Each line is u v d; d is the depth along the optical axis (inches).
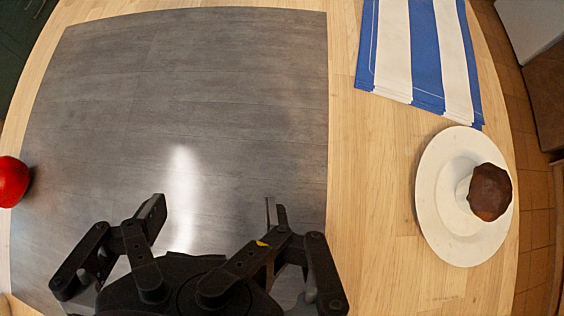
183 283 3.72
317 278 4.05
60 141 11.23
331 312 3.34
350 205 11.05
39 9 38.93
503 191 8.25
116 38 12.93
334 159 11.53
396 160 11.62
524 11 49.20
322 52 12.89
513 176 11.66
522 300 40.80
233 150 11.45
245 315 3.26
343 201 11.08
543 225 45.90
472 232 10.62
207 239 10.46
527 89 54.51
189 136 11.54
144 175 11.01
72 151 11.12
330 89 12.38
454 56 13.06
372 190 11.24
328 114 12.02
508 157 11.95
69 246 9.89
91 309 2.99
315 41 13.06
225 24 13.19
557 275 40.15
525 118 53.64
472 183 9.29
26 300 8.69
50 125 11.43
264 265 4.52
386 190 11.26
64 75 12.27
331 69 12.67
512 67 58.10
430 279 10.24
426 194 10.62
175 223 10.56
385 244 10.65
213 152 11.39
